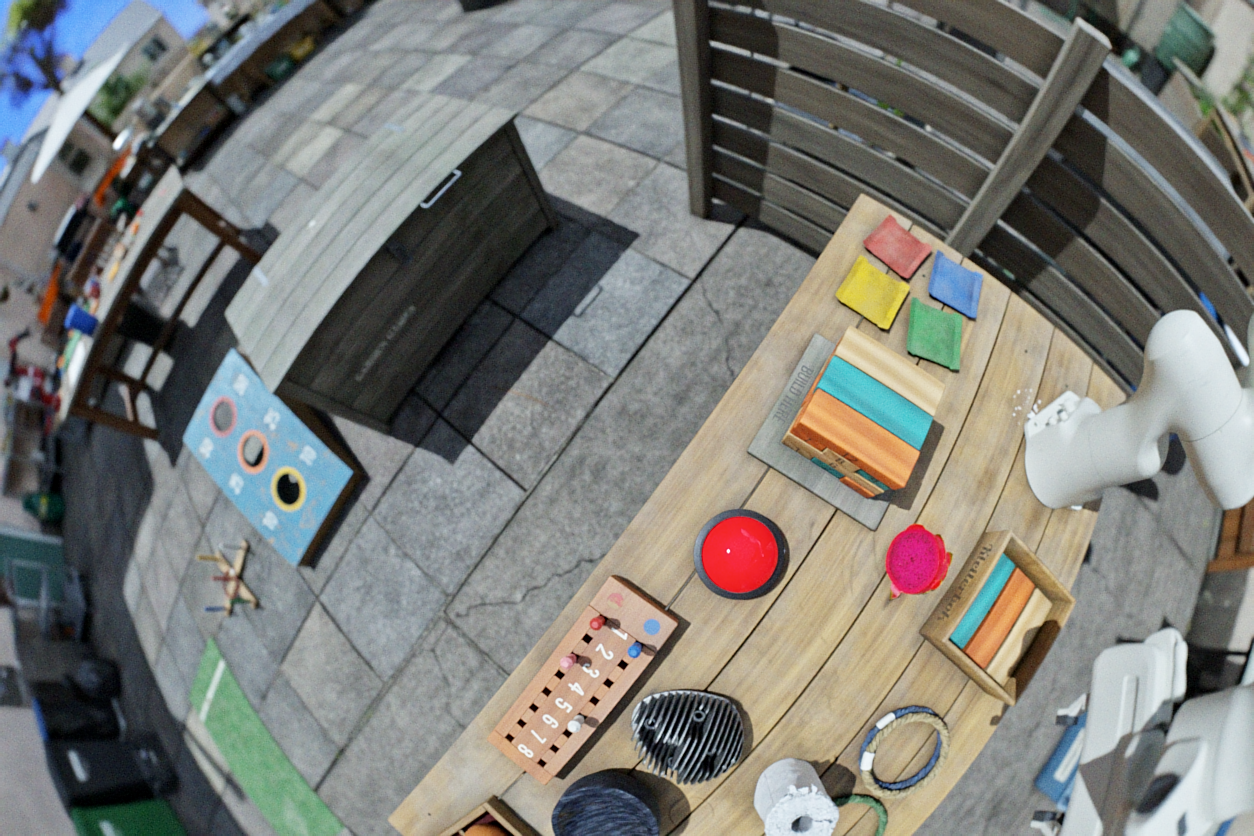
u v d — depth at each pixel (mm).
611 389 1490
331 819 1182
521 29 2306
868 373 492
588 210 1698
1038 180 624
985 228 793
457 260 1383
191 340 2068
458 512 1452
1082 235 753
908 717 462
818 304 665
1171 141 276
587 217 1689
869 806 452
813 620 550
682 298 1538
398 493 1507
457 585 1389
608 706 530
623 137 1795
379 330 1278
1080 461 422
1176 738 76
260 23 2537
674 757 483
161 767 1233
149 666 1522
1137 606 914
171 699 1441
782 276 1491
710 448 635
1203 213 296
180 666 1484
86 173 3206
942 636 452
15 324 2354
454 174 1127
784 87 918
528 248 1692
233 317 1151
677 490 627
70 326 1099
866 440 473
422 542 1444
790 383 626
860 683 513
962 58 533
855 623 539
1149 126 301
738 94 1034
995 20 407
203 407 1385
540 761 528
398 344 1382
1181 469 976
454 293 1467
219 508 1662
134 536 1782
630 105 1858
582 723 517
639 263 1591
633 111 1841
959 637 470
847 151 978
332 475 1466
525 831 503
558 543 1374
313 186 2187
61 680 1032
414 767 1229
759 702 531
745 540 543
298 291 1099
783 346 656
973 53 505
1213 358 181
